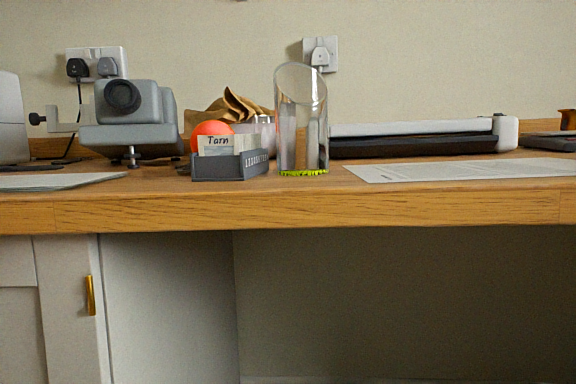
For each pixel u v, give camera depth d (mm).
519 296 1084
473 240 1071
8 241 435
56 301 442
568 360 1100
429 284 1097
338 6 1010
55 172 678
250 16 1028
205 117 779
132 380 517
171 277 653
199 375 791
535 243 1061
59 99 1095
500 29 992
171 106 806
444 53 1009
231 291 1079
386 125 723
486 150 711
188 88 1066
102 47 1037
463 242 1074
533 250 1064
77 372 452
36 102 1101
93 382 453
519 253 1067
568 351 1096
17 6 1067
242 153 456
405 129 721
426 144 700
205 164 467
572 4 975
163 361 616
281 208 378
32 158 1043
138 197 387
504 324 1098
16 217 398
